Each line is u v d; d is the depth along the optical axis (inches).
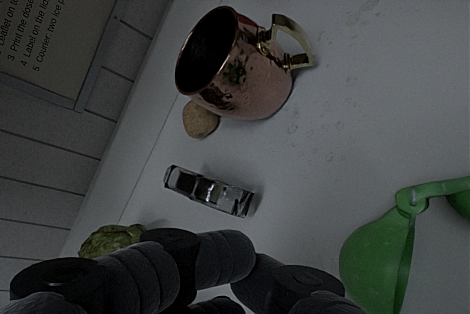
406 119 8.91
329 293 4.00
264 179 12.45
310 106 11.60
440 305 7.32
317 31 12.24
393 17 9.97
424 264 7.75
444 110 8.24
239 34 10.14
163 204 17.80
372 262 6.50
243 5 16.59
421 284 7.69
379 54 10.02
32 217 19.60
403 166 8.67
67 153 18.90
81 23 16.10
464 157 7.66
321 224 10.11
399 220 6.66
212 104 11.51
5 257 19.94
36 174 18.60
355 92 10.34
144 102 18.86
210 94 11.02
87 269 3.21
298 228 10.72
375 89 9.84
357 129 9.97
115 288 3.17
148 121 19.49
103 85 18.18
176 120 19.04
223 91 10.83
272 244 11.38
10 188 18.27
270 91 11.32
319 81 11.57
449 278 7.31
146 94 18.71
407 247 7.83
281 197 11.59
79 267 3.25
